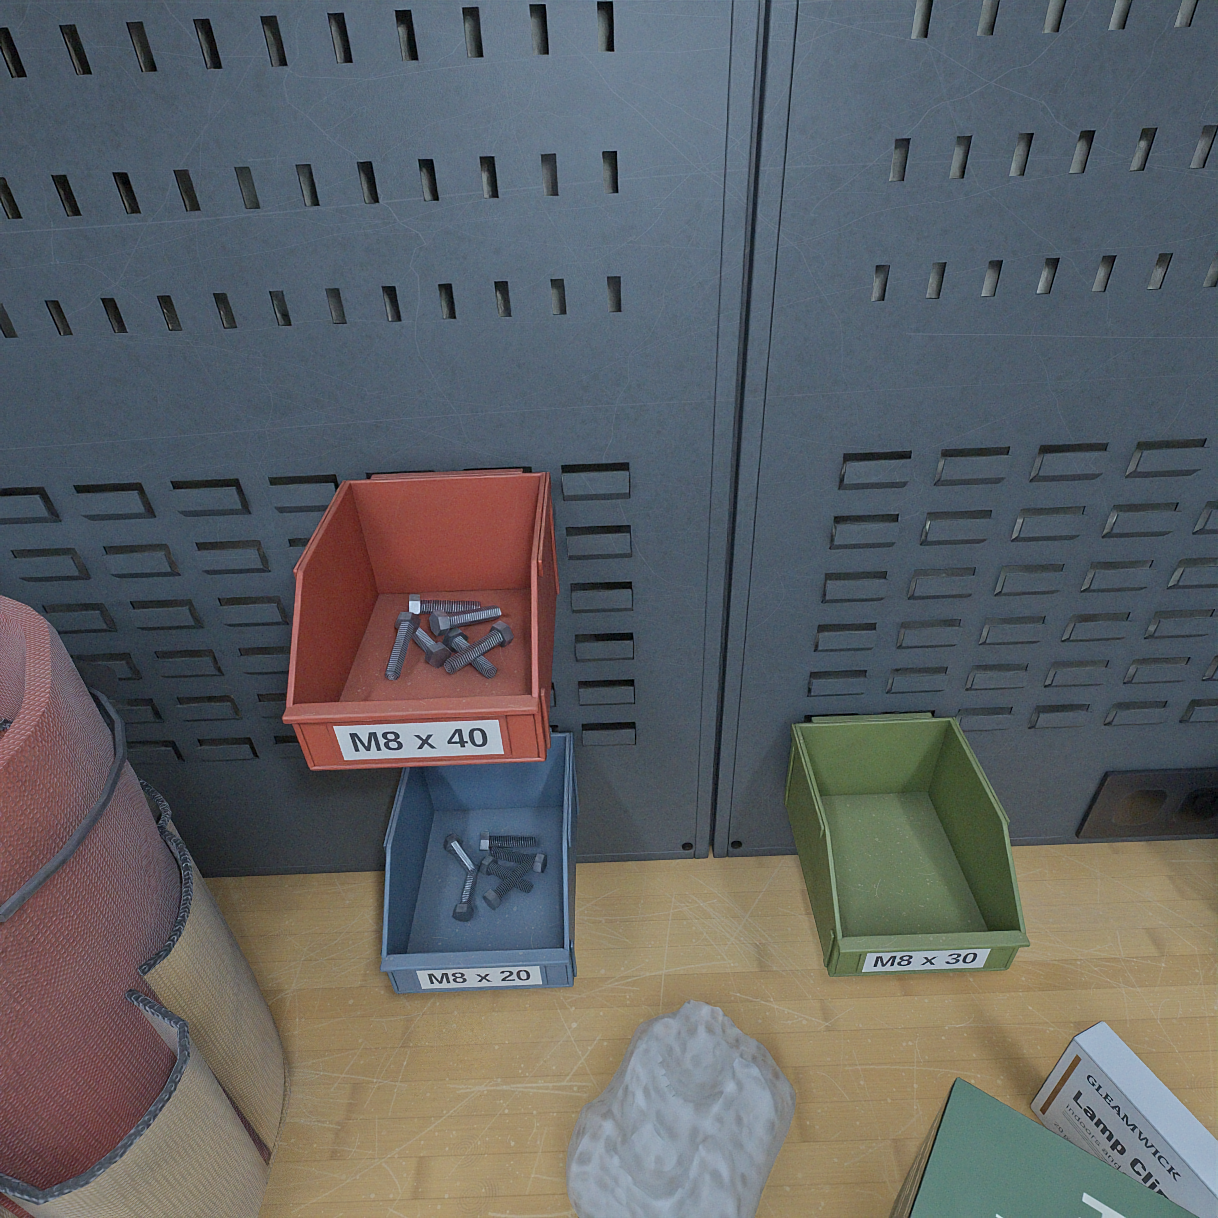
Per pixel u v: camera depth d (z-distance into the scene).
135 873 0.323
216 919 0.395
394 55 0.312
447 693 0.382
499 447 0.411
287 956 0.567
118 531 0.436
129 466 0.413
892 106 0.325
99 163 0.331
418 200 0.342
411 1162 0.460
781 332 0.379
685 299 0.369
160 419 0.398
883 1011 0.520
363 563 0.425
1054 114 0.328
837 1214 0.432
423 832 0.530
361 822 0.585
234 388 0.389
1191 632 0.486
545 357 0.383
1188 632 0.486
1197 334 0.383
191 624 0.467
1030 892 0.587
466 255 0.355
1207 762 0.565
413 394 0.393
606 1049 0.507
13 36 0.306
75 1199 0.270
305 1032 0.523
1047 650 0.500
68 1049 0.289
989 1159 0.322
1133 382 0.397
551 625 0.404
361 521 0.423
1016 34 0.312
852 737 0.528
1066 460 0.415
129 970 0.316
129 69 0.312
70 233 0.347
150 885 0.339
